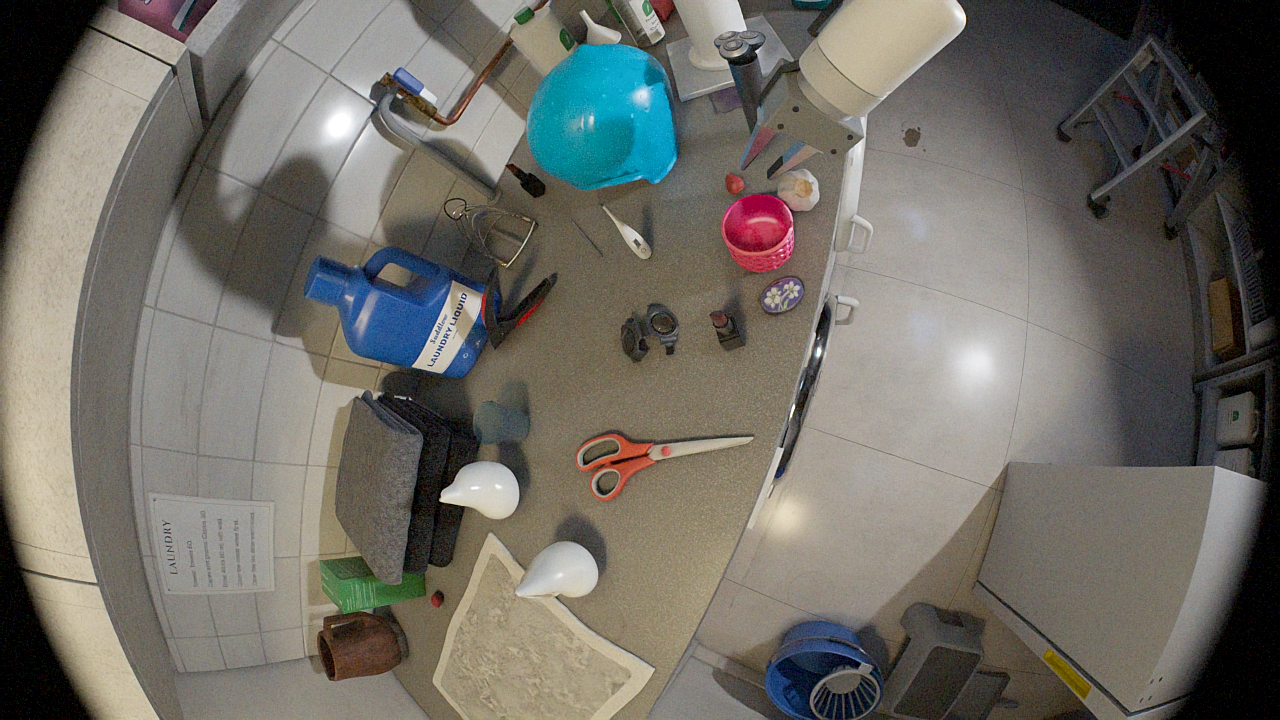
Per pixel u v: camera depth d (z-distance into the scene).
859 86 0.191
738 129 0.440
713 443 0.372
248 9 0.100
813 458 1.105
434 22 0.402
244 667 0.308
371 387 0.561
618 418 0.435
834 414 1.101
